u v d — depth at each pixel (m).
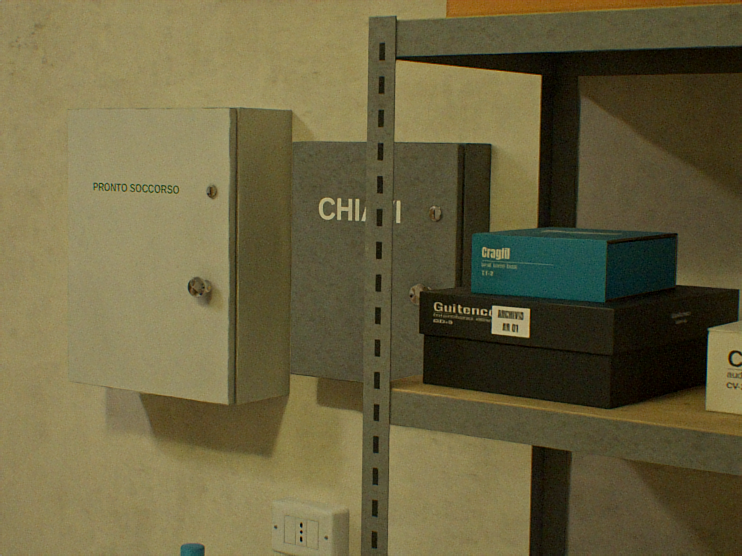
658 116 1.936
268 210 2.264
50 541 2.699
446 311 1.674
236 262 2.215
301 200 2.184
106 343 2.364
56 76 2.610
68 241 2.401
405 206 2.074
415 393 1.650
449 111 2.127
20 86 2.668
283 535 2.310
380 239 1.661
